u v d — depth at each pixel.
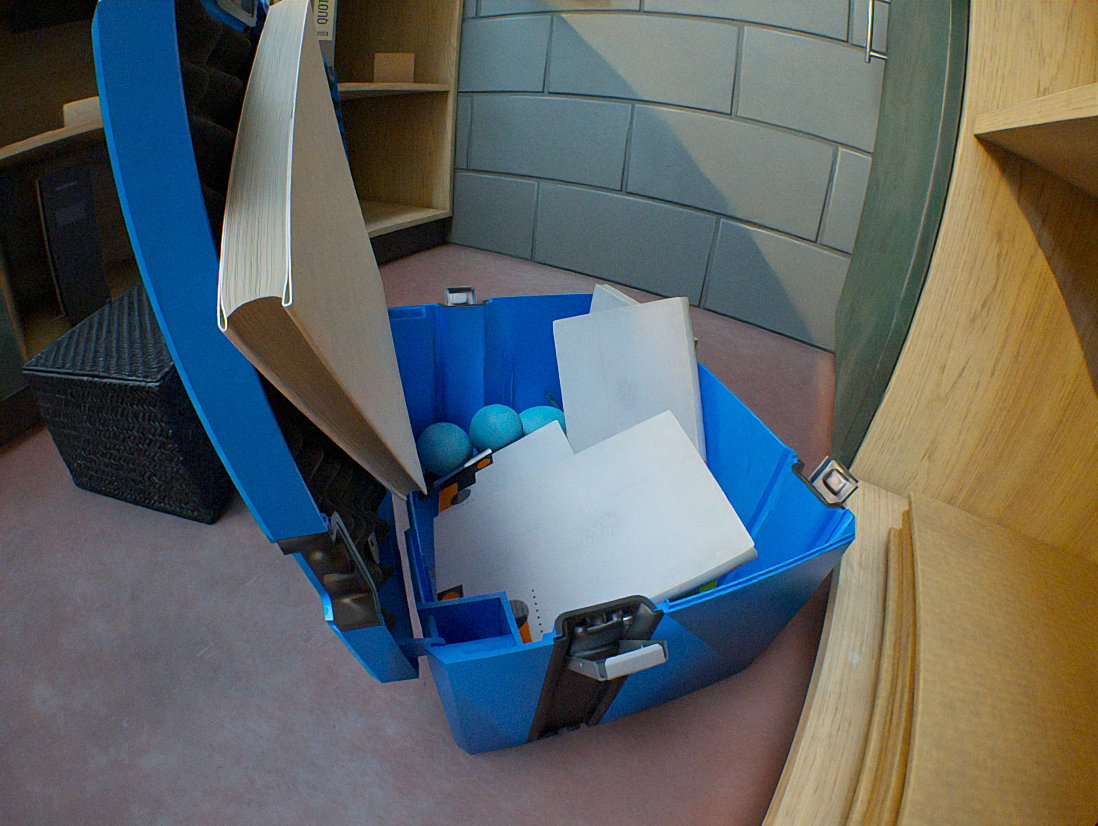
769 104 0.781
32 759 0.162
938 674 0.170
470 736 0.266
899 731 0.165
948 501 0.373
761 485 0.360
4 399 0.442
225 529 0.454
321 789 0.249
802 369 0.870
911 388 0.364
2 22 0.344
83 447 0.409
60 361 0.369
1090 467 0.251
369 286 0.219
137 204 0.070
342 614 0.158
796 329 0.969
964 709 0.146
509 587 0.315
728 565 0.261
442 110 1.161
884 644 0.246
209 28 0.072
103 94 0.055
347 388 0.113
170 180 0.071
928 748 0.135
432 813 0.249
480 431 0.534
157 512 0.452
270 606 0.386
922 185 0.312
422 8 1.025
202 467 0.438
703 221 0.983
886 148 0.540
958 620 0.198
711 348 0.909
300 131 0.099
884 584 0.313
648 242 1.076
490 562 0.339
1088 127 0.088
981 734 0.130
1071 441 0.262
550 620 0.282
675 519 0.300
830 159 0.766
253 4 0.101
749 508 0.375
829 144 0.754
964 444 0.345
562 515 0.345
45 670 0.241
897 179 0.436
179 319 0.087
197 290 0.085
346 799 0.247
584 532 0.325
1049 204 0.213
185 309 0.086
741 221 0.939
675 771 0.284
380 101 1.248
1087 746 0.087
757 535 0.357
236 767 0.245
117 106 0.057
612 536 0.312
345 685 0.333
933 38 0.256
